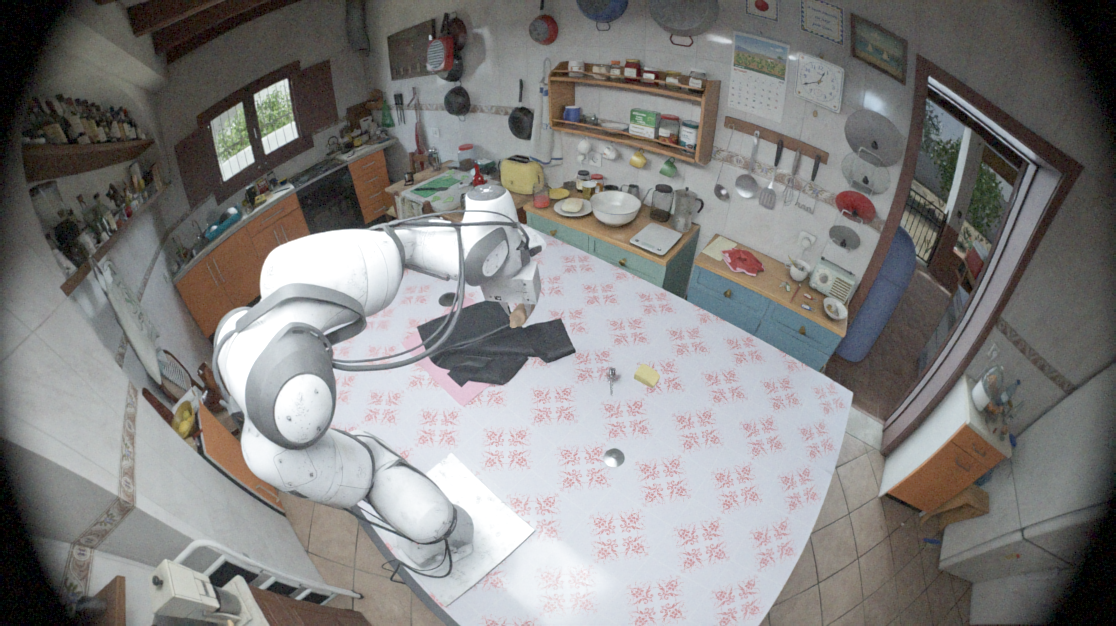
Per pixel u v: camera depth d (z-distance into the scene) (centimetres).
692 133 131.3
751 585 56.9
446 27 181.8
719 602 55.4
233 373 21.9
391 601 105.5
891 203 92.8
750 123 121.2
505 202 58.7
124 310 43.2
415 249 57.9
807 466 79.5
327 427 27.1
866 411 168.5
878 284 162.3
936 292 258.3
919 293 257.2
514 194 213.0
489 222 55.7
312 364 25.4
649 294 137.2
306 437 24.3
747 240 155.3
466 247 55.3
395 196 213.7
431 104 249.2
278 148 247.5
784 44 89.1
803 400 96.8
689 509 76.3
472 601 59.2
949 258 251.5
